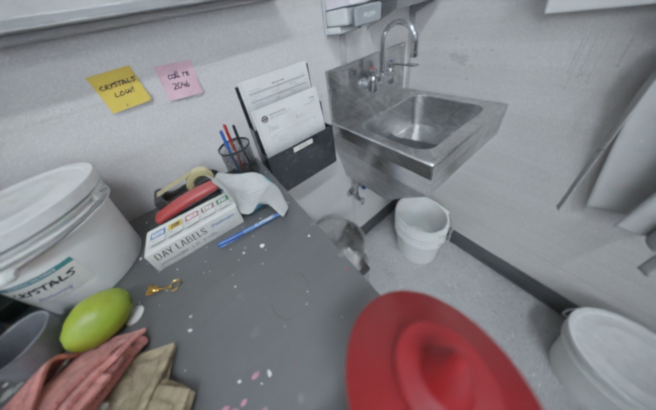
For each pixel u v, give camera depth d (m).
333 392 0.212
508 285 0.931
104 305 0.277
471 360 0.080
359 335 0.108
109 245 0.349
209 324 0.284
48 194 0.304
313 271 0.315
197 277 0.343
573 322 0.643
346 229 0.855
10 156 0.369
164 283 0.346
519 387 0.084
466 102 0.713
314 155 0.666
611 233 0.617
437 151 0.528
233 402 0.219
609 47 0.490
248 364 0.242
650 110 0.455
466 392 0.066
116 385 0.234
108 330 0.272
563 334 0.666
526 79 0.629
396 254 1.136
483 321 0.850
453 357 0.064
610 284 0.667
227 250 0.375
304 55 0.620
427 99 0.821
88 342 0.259
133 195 0.498
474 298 0.916
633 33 0.459
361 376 0.094
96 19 0.326
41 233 0.269
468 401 0.068
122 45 0.398
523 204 0.775
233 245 0.382
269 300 0.294
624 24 0.463
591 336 0.614
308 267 0.322
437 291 0.963
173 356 0.258
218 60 0.498
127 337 0.278
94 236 0.328
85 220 0.311
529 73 0.618
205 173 0.508
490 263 0.992
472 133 0.561
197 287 0.329
